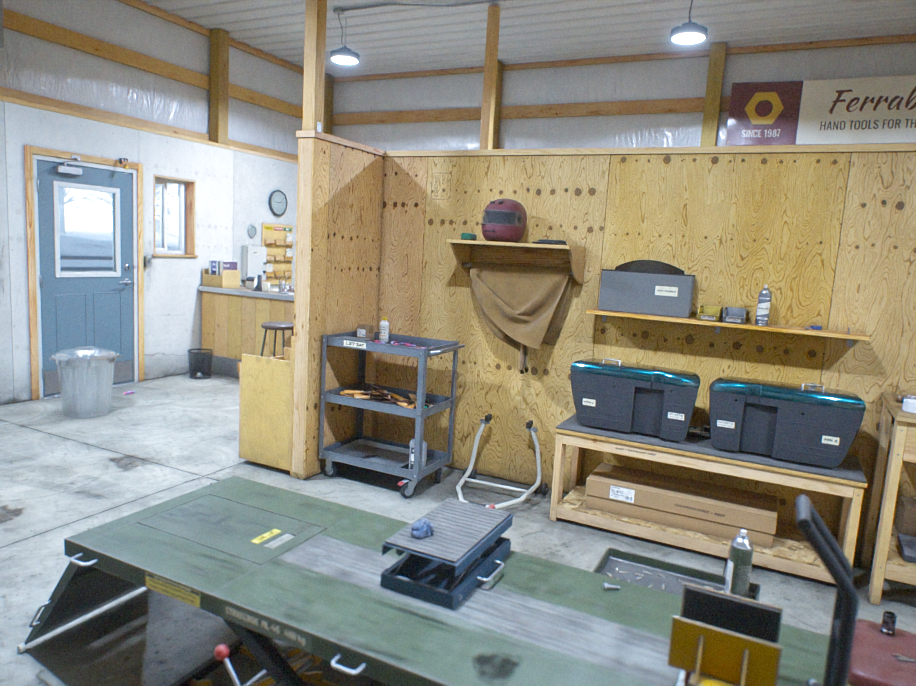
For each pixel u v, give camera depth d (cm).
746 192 358.0
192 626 255.4
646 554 341.3
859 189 334.9
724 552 337.1
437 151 436.9
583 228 399.7
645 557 217.3
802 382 354.9
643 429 359.0
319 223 402.1
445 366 451.2
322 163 398.3
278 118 823.7
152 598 273.3
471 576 185.9
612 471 385.9
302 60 816.3
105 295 621.8
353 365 451.4
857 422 310.3
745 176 357.5
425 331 455.6
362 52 767.7
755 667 140.5
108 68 617.5
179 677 225.7
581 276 398.6
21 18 543.7
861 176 333.9
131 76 639.7
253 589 179.9
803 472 316.4
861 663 186.2
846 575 133.4
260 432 430.6
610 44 686.8
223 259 745.3
